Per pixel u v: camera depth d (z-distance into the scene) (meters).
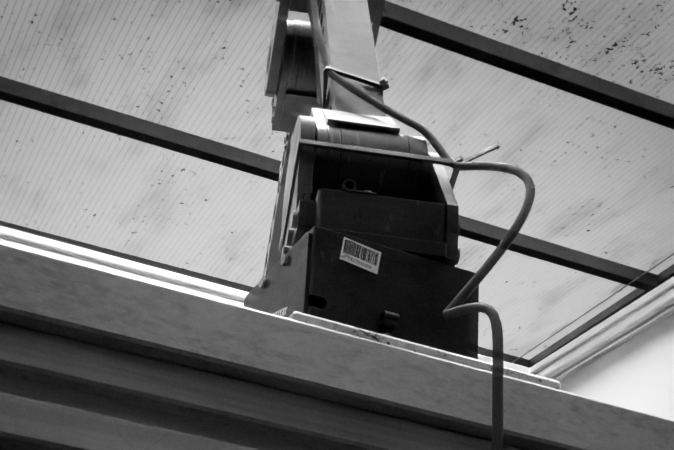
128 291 0.556
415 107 3.285
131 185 3.686
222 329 0.569
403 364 0.604
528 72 3.064
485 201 3.658
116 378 0.552
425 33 2.959
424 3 2.936
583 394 1.892
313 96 1.112
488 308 0.592
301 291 0.651
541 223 3.745
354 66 0.880
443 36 2.967
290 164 0.788
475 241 3.856
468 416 0.610
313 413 0.587
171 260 4.062
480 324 4.335
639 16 2.934
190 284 1.782
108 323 0.547
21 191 3.748
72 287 0.545
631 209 3.653
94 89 3.293
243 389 0.576
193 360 0.563
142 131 3.378
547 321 4.288
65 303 0.541
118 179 3.662
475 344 0.679
